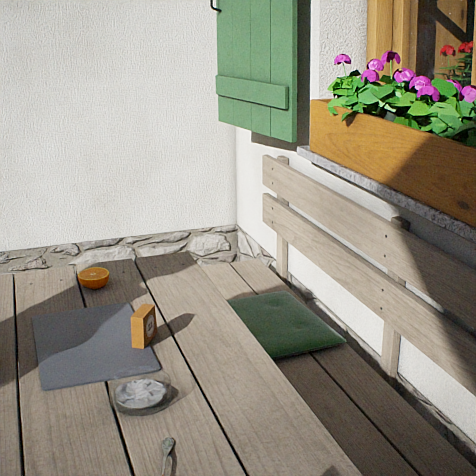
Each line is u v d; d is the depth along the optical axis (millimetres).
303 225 2061
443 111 1355
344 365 1714
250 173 2647
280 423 988
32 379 1111
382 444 1389
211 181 2795
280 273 2372
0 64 2382
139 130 2631
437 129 1364
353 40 1946
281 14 1924
